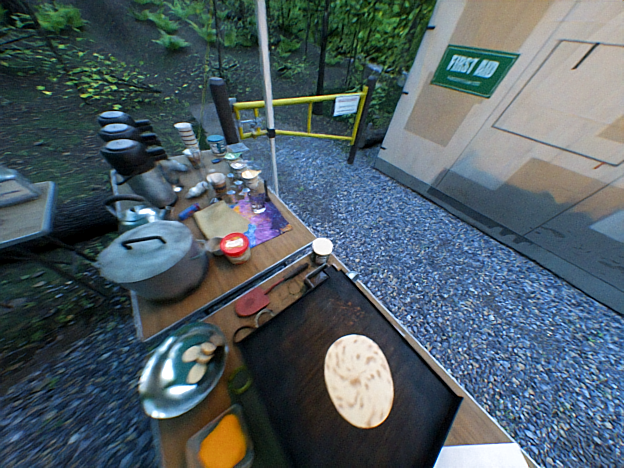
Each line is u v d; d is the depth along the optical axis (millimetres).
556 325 1504
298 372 465
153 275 508
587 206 1499
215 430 456
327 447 386
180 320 620
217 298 681
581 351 1385
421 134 2224
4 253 1313
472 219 2193
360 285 775
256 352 484
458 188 2164
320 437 394
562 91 1364
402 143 2453
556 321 1528
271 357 480
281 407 419
